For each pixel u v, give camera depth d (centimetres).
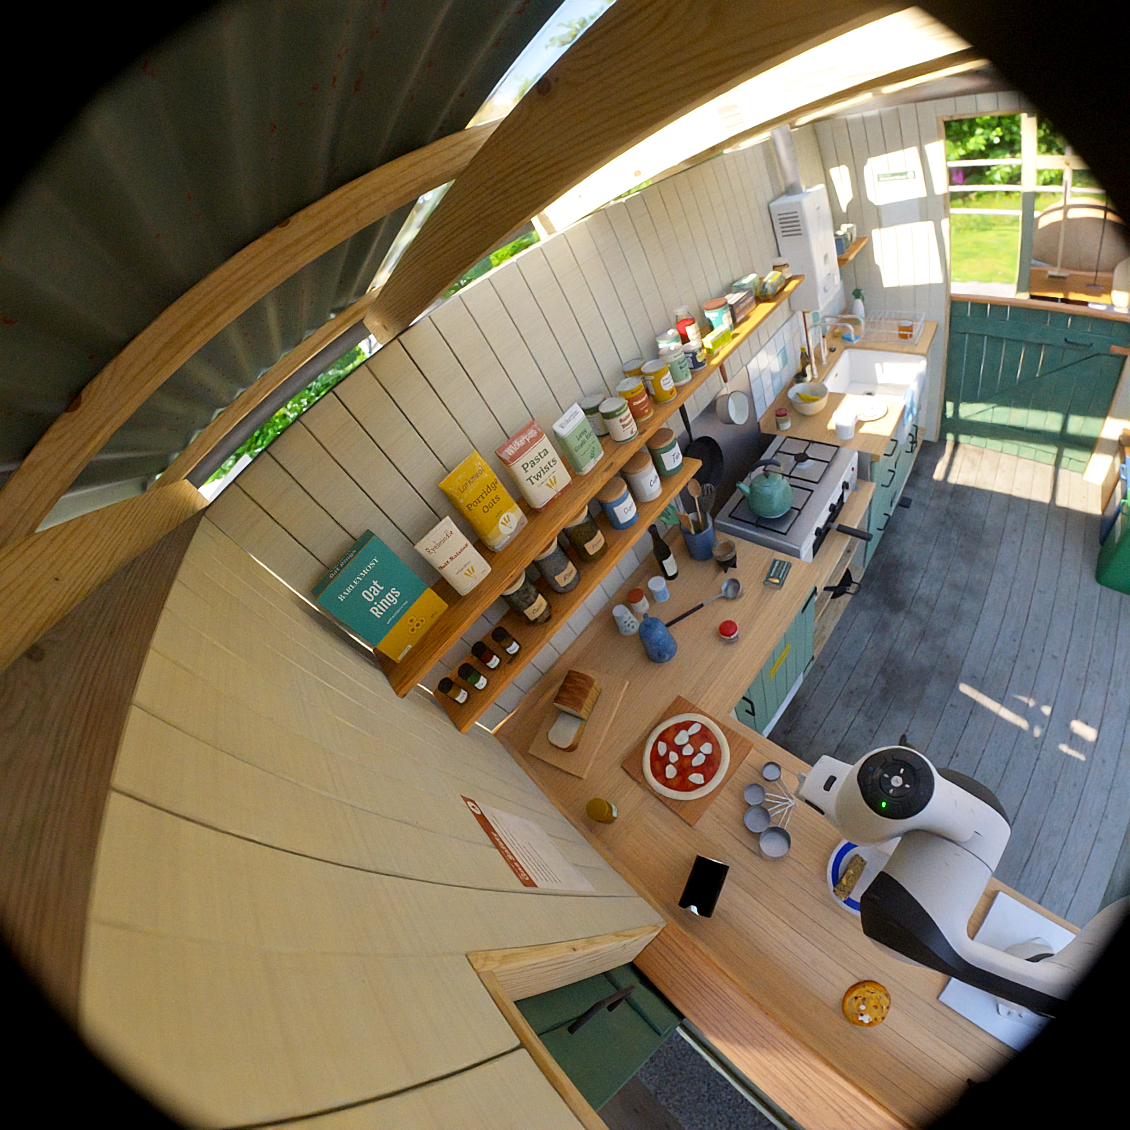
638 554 163.2
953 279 333.9
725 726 115.4
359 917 26.7
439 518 108.9
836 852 77.0
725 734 113.9
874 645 184.3
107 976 9.4
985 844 24.0
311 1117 11.0
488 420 106.5
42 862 10.6
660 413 115.6
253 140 18.5
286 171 25.2
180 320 28.2
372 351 630.7
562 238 98.5
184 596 44.1
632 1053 43.6
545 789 123.7
